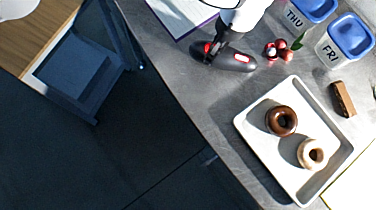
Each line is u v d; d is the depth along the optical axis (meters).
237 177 0.604
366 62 0.935
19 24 0.657
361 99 0.845
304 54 0.872
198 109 0.668
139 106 1.366
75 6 0.755
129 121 1.303
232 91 0.727
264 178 0.622
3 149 0.992
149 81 1.462
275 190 0.613
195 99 0.680
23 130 1.072
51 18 0.705
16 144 1.028
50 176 1.018
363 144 0.758
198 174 1.278
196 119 0.652
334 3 0.853
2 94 1.113
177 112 1.424
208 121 0.660
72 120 1.193
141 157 1.227
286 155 0.671
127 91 1.385
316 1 0.840
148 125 1.329
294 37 0.895
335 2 0.857
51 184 1.002
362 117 0.809
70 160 1.091
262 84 0.768
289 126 0.691
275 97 0.756
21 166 0.989
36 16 0.690
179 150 1.314
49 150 1.076
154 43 0.724
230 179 0.816
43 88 0.709
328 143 0.725
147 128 1.318
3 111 1.076
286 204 0.600
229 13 0.572
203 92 0.698
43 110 1.159
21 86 1.172
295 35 0.901
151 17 0.763
